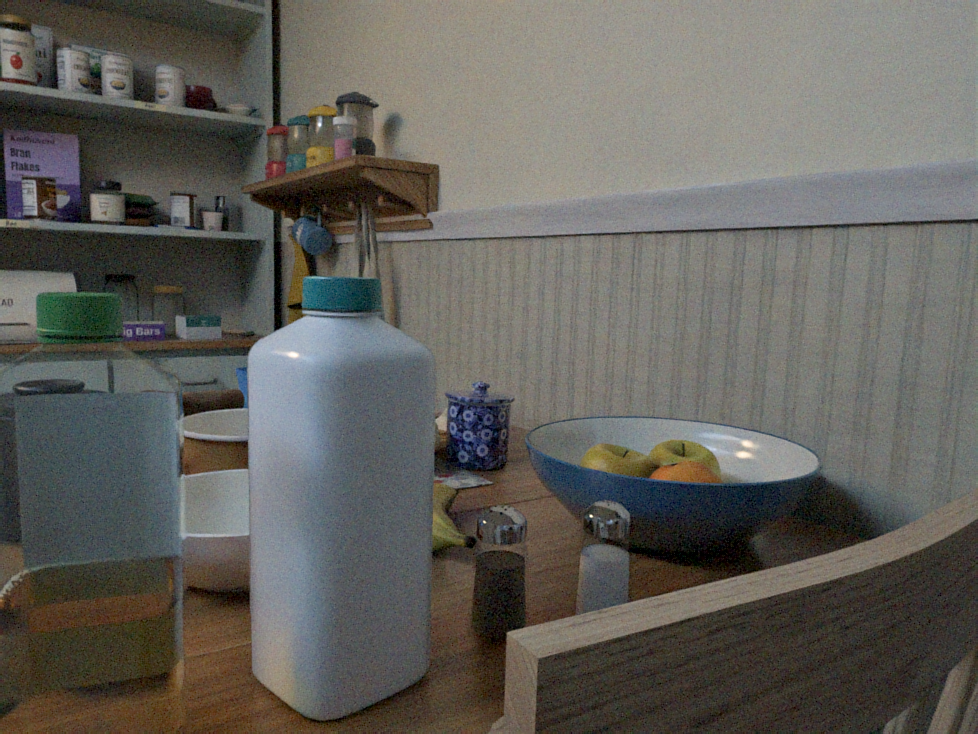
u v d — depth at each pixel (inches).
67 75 73.76
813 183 29.56
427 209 55.77
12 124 79.15
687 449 29.25
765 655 10.71
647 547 24.98
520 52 46.45
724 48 33.70
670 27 36.27
